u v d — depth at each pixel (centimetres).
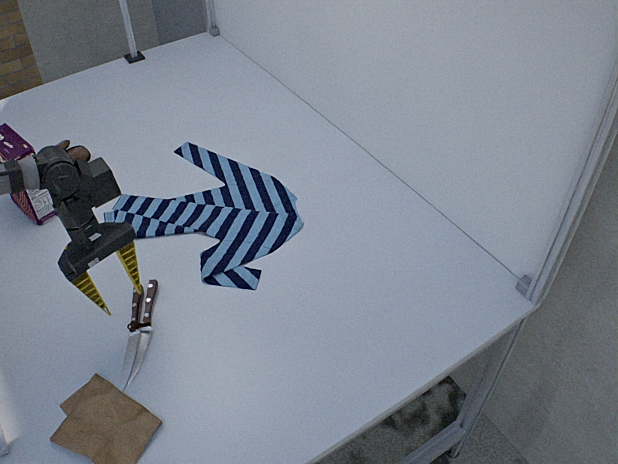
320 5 141.3
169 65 188.2
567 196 95.2
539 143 99.6
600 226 112.0
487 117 108.4
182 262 123.7
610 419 129.6
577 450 145.3
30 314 113.2
